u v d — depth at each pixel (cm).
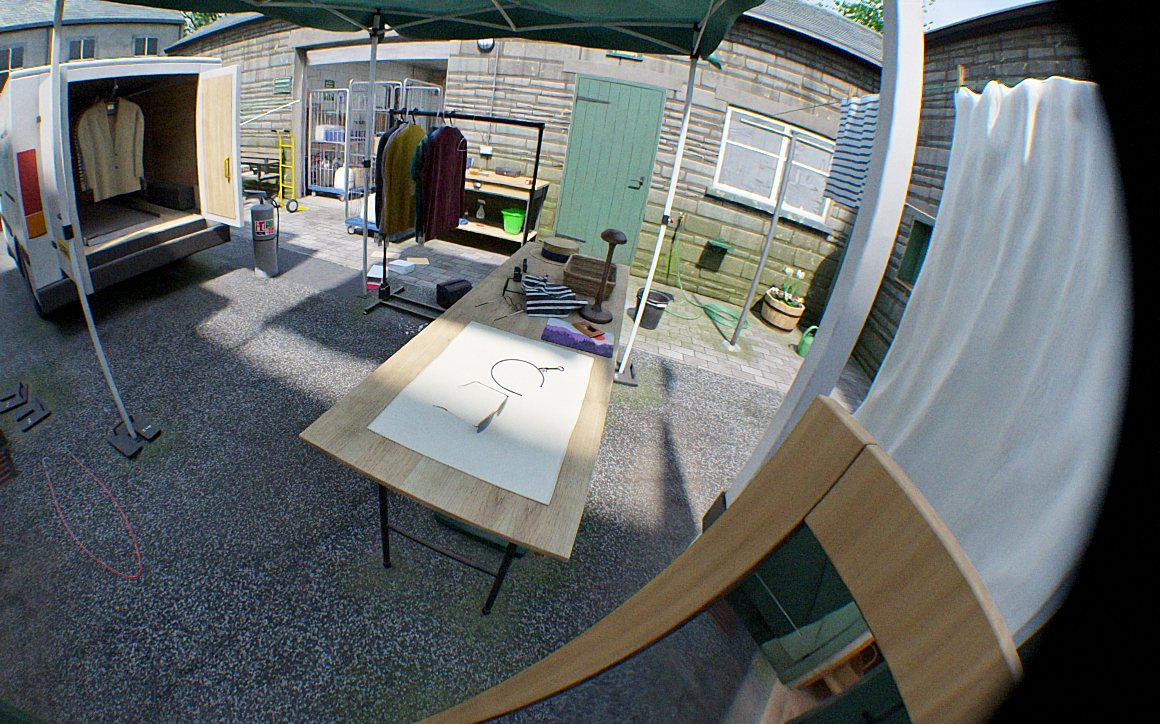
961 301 35.6
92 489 115.1
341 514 138.1
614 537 136.3
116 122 211.2
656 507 149.4
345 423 85.6
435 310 296.8
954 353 35.4
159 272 313.7
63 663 49.2
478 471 76.9
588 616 106.1
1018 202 17.8
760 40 268.7
